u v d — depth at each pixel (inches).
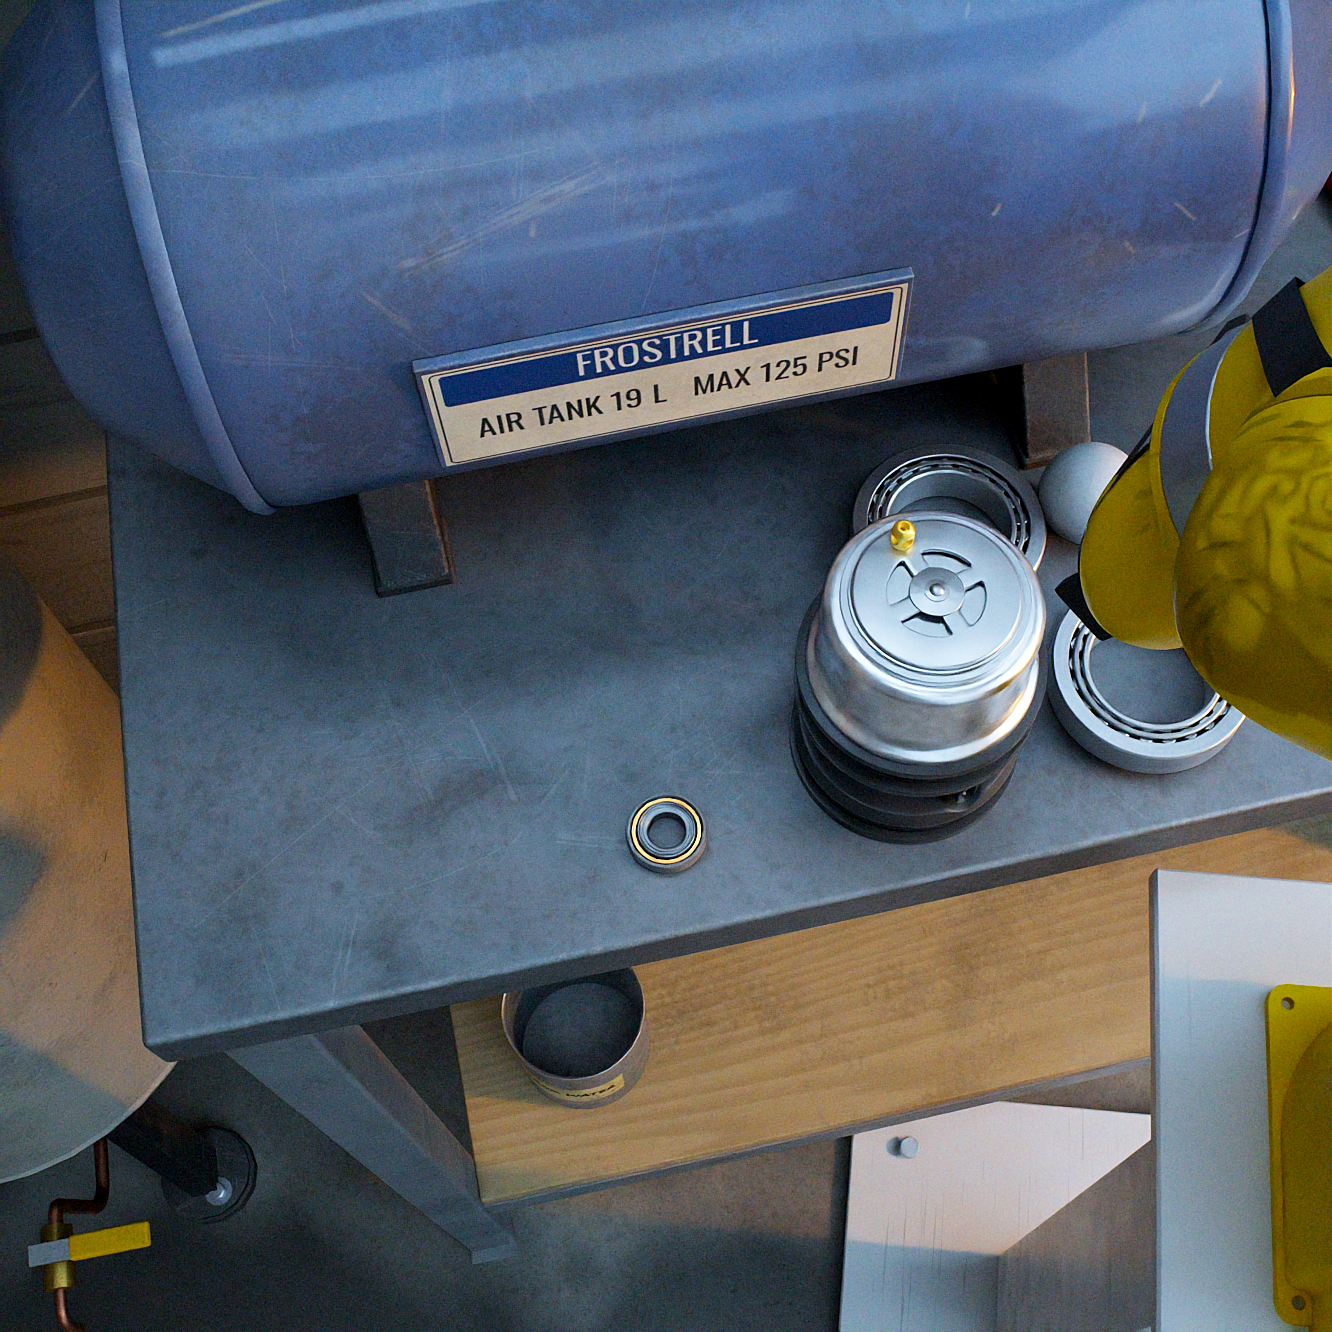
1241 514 11.43
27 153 20.36
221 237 19.64
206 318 20.09
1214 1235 23.72
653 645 26.29
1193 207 21.41
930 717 21.12
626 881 24.53
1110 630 16.31
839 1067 48.94
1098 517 16.25
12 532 51.66
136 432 22.44
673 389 22.31
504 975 24.11
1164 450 14.48
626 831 24.59
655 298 20.96
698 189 20.16
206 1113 57.66
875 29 19.78
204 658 26.55
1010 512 26.18
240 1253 55.45
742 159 20.08
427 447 22.57
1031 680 22.48
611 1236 55.21
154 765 25.74
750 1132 48.20
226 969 24.19
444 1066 58.07
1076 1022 49.20
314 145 19.46
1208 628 11.82
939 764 22.14
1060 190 20.88
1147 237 21.63
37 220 20.49
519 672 26.18
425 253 20.06
